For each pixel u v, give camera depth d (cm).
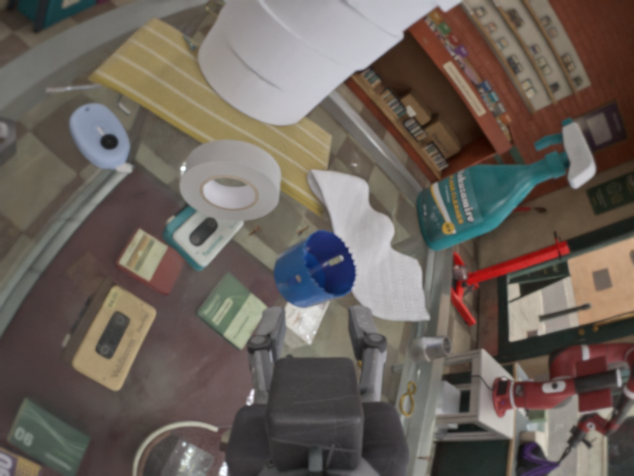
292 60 23.9
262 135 30.7
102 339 33.5
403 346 196.6
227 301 73.7
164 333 62.8
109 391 51.5
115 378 33.4
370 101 249.5
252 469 8.1
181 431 59.1
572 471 500.4
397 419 9.7
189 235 45.5
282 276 26.8
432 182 296.5
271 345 16.0
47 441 30.1
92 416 47.7
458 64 199.9
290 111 30.9
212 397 66.2
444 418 141.0
